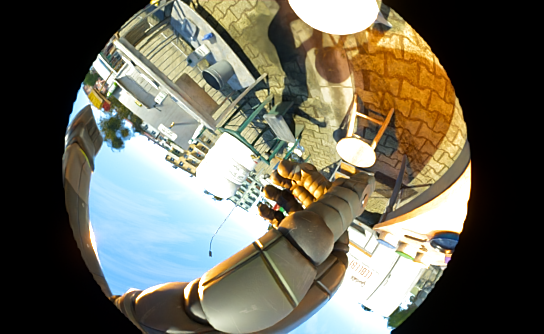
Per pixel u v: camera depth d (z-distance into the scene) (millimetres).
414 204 277
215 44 730
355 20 114
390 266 1252
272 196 109
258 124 2602
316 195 79
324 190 74
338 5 93
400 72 288
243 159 1469
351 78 600
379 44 253
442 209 79
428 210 136
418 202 248
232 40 800
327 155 1828
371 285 1275
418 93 272
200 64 1488
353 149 664
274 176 103
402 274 929
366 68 452
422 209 170
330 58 567
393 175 988
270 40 663
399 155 747
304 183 86
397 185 644
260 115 2138
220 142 1458
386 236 471
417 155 557
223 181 1415
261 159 1751
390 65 309
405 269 945
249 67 1111
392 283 972
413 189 806
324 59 603
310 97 1051
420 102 297
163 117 1033
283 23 469
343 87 713
